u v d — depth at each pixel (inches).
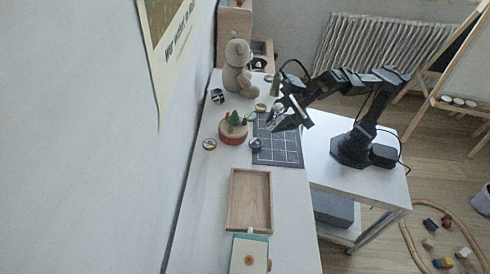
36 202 7.81
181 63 24.28
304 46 88.64
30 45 7.06
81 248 10.47
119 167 13.29
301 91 24.37
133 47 13.59
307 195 30.60
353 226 54.83
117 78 12.15
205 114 38.69
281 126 26.96
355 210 57.55
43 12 7.41
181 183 30.68
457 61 66.68
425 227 62.71
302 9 79.40
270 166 33.08
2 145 6.51
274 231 27.17
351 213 52.54
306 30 84.35
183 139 29.44
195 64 32.48
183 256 24.61
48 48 7.69
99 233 11.83
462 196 70.27
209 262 24.46
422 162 77.63
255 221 27.50
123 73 12.72
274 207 29.11
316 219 54.58
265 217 27.93
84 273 10.90
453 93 71.30
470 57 65.75
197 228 26.62
